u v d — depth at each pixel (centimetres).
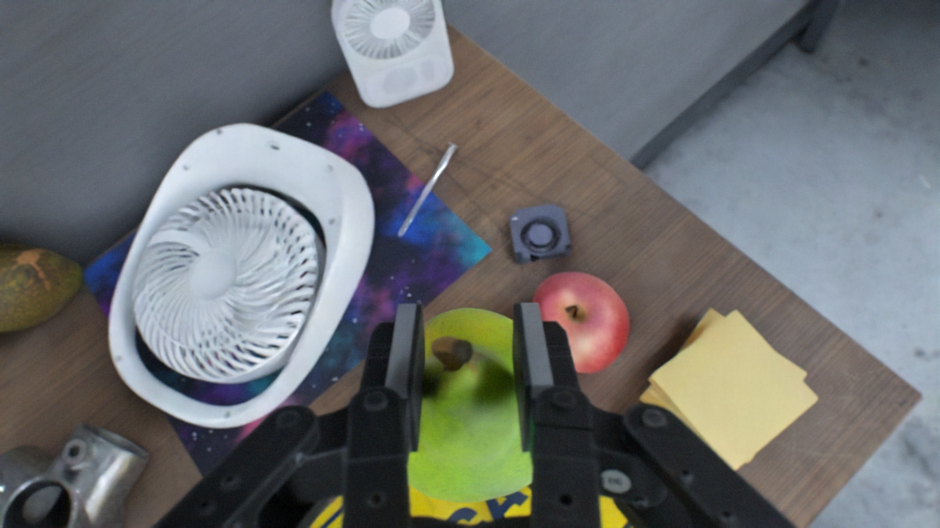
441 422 16.7
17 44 42.9
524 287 50.3
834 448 42.2
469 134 57.3
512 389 17.5
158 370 51.4
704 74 143.1
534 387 14.6
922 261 137.9
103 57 47.6
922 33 163.1
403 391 14.7
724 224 148.0
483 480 18.8
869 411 42.9
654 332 47.3
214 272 48.2
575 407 13.7
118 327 50.6
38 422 51.1
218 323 47.1
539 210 51.9
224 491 11.9
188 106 55.8
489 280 51.0
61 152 50.5
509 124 57.2
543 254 50.2
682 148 158.3
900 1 168.3
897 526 117.4
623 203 52.2
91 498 43.1
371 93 57.5
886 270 138.1
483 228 53.0
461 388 16.3
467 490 19.2
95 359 52.8
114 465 44.0
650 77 122.8
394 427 13.3
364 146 58.2
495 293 50.4
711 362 42.1
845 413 43.1
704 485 11.8
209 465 47.5
